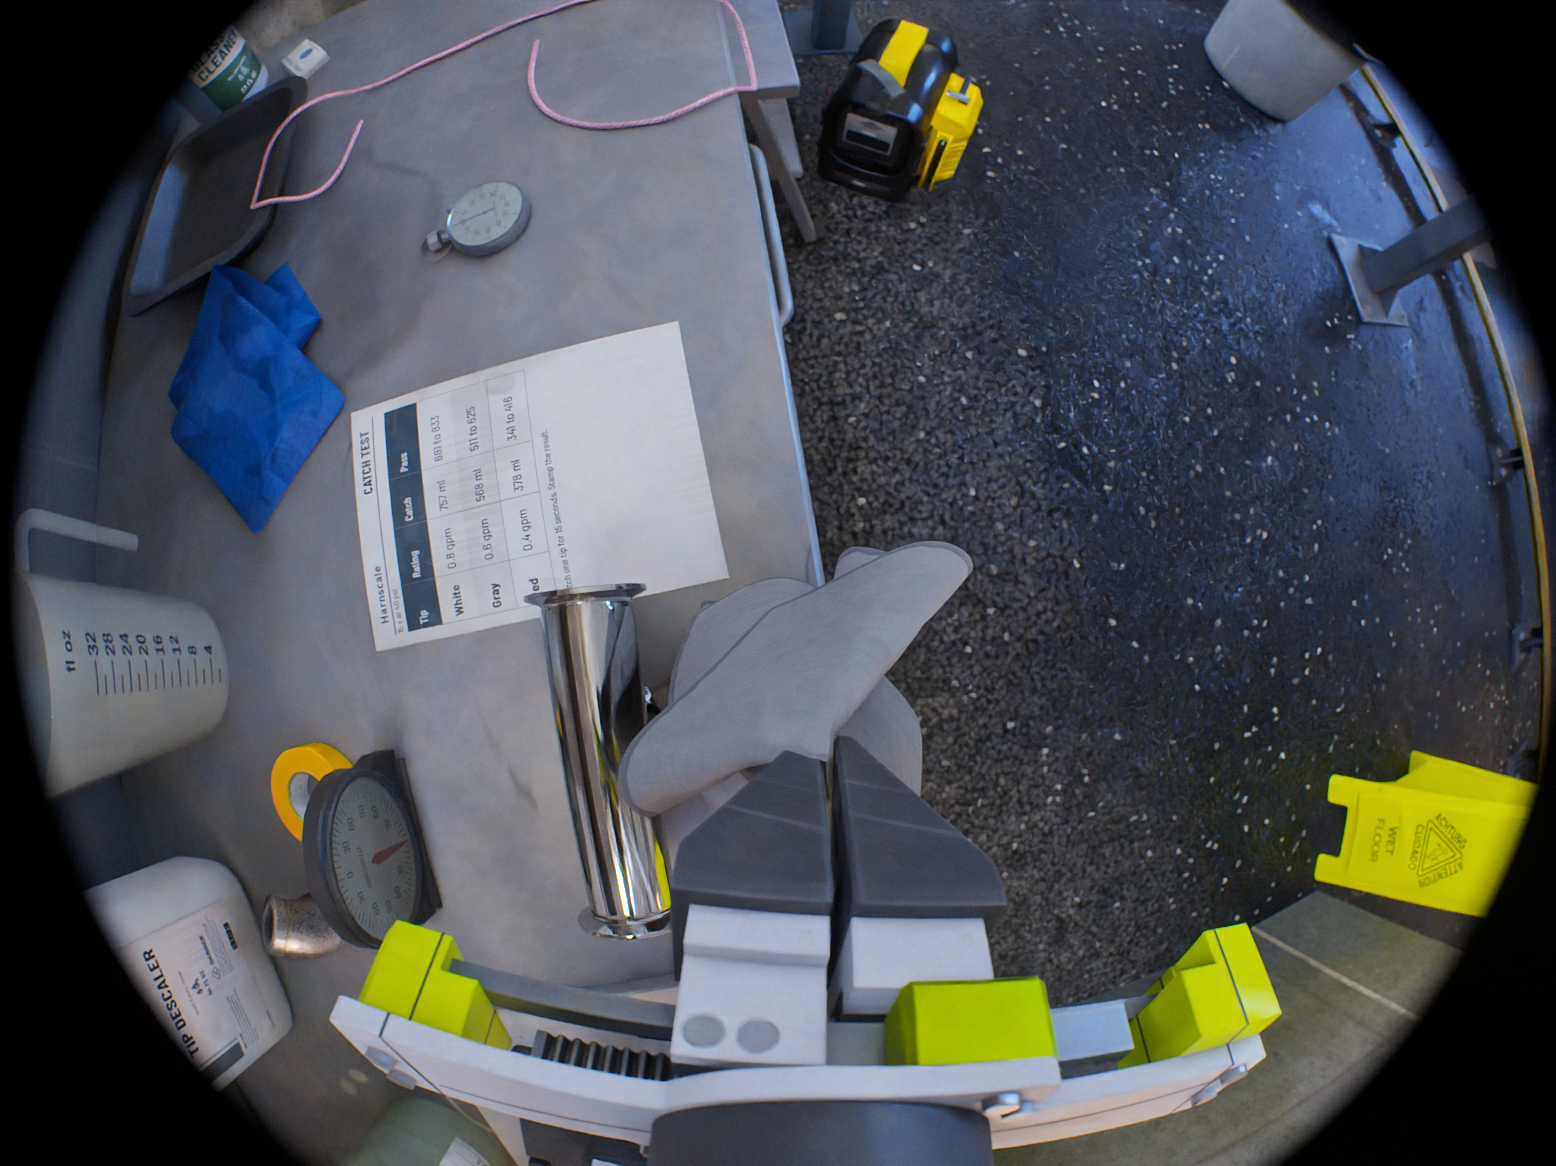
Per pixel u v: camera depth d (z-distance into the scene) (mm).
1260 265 1350
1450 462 1355
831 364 1267
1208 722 1252
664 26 377
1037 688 1240
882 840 120
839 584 237
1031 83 1356
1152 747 1242
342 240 354
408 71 365
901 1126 67
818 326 1272
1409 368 1367
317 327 349
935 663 1234
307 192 356
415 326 352
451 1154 265
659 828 264
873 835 122
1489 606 1332
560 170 364
